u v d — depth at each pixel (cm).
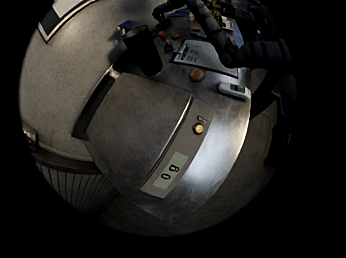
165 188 16.7
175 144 21.3
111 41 38.4
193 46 42.9
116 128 26.6
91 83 38.2
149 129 23.5
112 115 29.5
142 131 23.8
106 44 37.0
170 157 20.2
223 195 43.3
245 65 16.6
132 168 19.2
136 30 30.8
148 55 32.1
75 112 33.5
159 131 22.5
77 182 26.1
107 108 31.8
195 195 14.6
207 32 20.9
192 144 21.2
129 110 28.2
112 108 31.0
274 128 45.1
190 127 22.7
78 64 29.0
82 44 26.6
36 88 11.0
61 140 25.6
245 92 20.8
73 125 33.1
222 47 19.9
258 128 68.4
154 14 32.5
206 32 21.3
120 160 21.1
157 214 12.1
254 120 76.9
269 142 45.7
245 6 79.9
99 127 28.9
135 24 44.4
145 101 28.0
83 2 12.8
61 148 24.8
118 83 36.3
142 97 29.0
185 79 35.2
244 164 56.1
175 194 16.7
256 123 73.3
